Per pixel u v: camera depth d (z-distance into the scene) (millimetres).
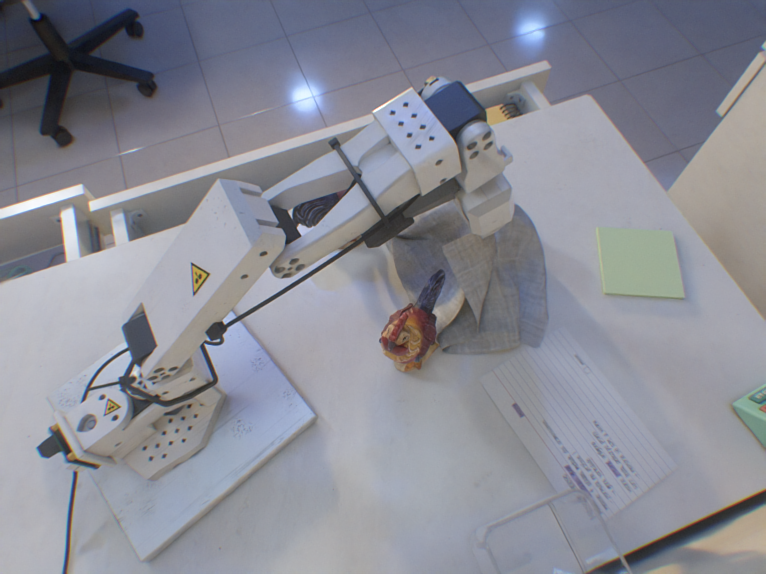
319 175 318
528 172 579
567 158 586
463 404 467
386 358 488
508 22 1808
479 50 1750
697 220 891
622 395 466
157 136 1625
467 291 461
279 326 506
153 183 619
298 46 1787
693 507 423
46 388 485
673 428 451
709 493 427
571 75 1686
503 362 483
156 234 558
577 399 464
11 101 1715
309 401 472
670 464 437
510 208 374
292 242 307
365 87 1690
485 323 483
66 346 504
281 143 640
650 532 416
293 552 418
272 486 441
